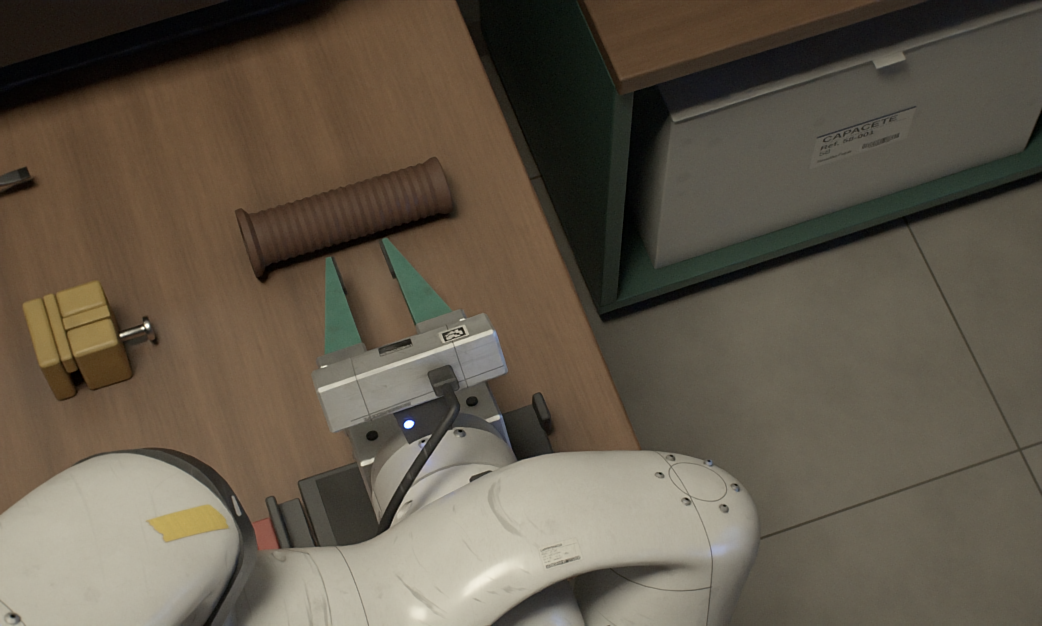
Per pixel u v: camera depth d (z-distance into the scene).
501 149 1.282
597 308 2.063
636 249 2.075
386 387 0.996
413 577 0.912
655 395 2.081
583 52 1.751
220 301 1.239
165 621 0.791
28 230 1.261
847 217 2.088
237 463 1.195
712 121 1.832
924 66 1.878
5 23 1.167
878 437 2.059
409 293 1.160
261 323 1.233
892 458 2.049
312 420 1.206
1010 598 1.987
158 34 1.313
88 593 0.777
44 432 1.204
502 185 1.271
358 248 1.253
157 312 1.236
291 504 1.169
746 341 2.105
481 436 1.026
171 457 0.845
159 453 0.846
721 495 0.951
